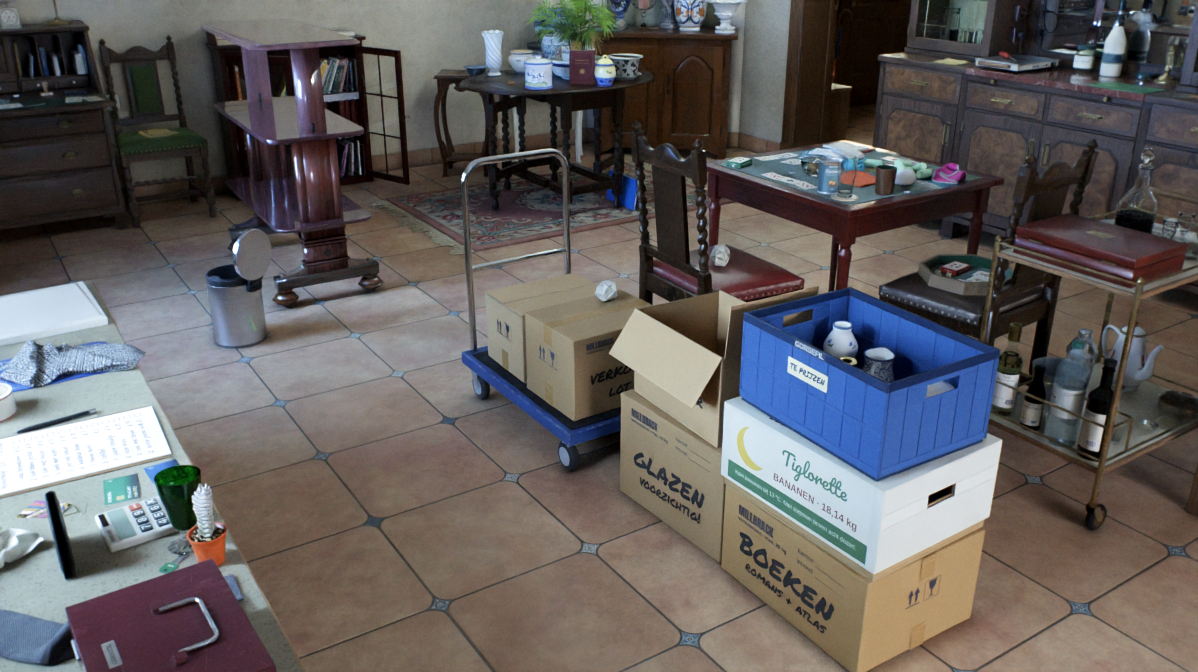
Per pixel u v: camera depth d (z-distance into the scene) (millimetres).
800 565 2409
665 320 2926
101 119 5348
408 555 2758
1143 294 2599
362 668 2346
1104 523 2903
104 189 5461
